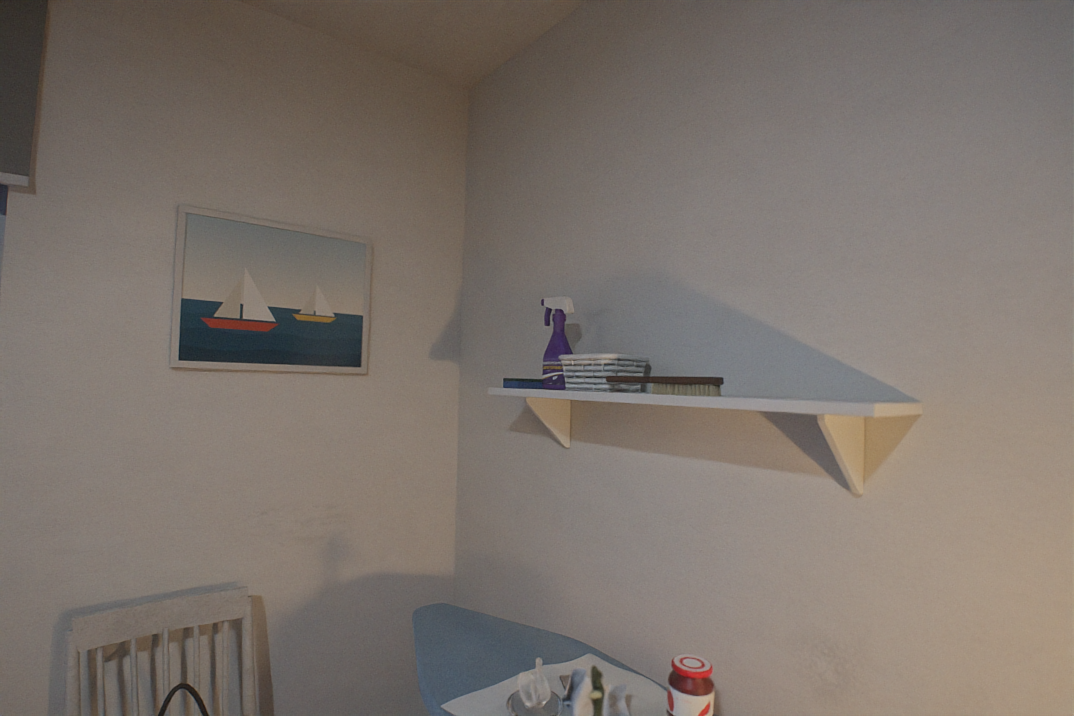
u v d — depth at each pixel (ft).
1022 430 2.339
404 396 5.804
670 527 3.842
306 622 5.141
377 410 5.615
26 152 3.823
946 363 2.583
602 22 4.586
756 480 3.346
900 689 2.662
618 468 4.256
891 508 2.747
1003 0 2.419
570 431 4.711
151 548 4.372
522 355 5.298
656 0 4.118
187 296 4.515
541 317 5.088
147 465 4.366
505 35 5.283
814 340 3.099
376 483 5.600
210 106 4.661
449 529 6.127
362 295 5.471
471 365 6.030
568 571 4.659
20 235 3.865
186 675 4.504
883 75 2.840
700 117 3.770
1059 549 2.215
